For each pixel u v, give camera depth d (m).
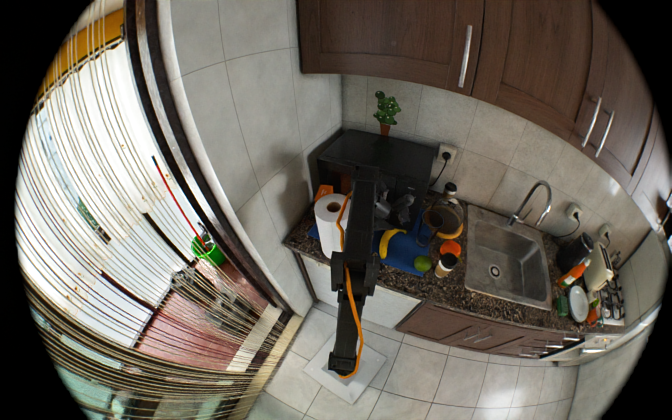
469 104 0.666
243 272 0.976
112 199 0.742
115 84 0.462
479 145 0.762
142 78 0.263
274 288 1.040
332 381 1.064
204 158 0.406
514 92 0.337
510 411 0.636
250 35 0.338
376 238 0.830
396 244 0.807
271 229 0.737
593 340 0.321
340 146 0.842
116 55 0.357
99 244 0.632
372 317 1.194
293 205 0.836
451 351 1.162
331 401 0.964
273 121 0.561
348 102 0.911
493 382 0.893
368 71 0.490
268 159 0.604
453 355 1.136
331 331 1.342
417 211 0.744
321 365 1.147
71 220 0.396
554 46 0.176
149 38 0.161
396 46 0.412
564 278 0.541
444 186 0.998
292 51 0.494
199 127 0.344
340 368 0.425
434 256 0.762
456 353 1.143
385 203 0.570
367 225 0.384
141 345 0.952
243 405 0.848
